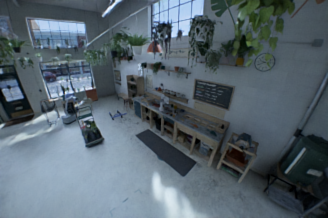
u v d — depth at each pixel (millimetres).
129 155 2869
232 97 2350
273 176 1983
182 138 3140
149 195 1936
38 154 2548
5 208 1330
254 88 1992
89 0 4091
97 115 4862
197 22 942
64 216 1447
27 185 1774
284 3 528
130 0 3990
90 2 4266
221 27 2105
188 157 2845
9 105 4023
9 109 4053
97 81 6697
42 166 2239
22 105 4360
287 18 1337
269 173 2021
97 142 3247
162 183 2178
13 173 1935
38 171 2104
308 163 1255
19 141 2894
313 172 1212
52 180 1976
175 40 3056
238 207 1668
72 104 4549
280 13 596
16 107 4240
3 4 2865
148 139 3508
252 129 2196
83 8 4734
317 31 1138
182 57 3019
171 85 3674
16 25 3362
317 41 1149
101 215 1551
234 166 2121
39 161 2353
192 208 1718
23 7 3318
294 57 1420
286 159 1621
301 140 1406
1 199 1430
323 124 1318
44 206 1515
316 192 1479
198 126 2691
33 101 4568
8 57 3488
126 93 6465
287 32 1393
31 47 3960
